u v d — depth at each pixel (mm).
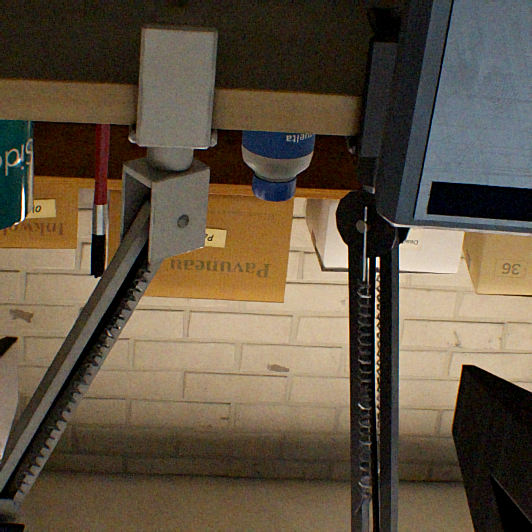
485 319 3090
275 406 3158
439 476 3278
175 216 832
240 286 2724
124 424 3158
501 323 3095
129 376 3097
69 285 2982
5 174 858
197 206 840
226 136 2781
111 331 854
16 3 891
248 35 870
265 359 3098
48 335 3039
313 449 3218
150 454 3200
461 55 318
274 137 993
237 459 3220
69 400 849
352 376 905
